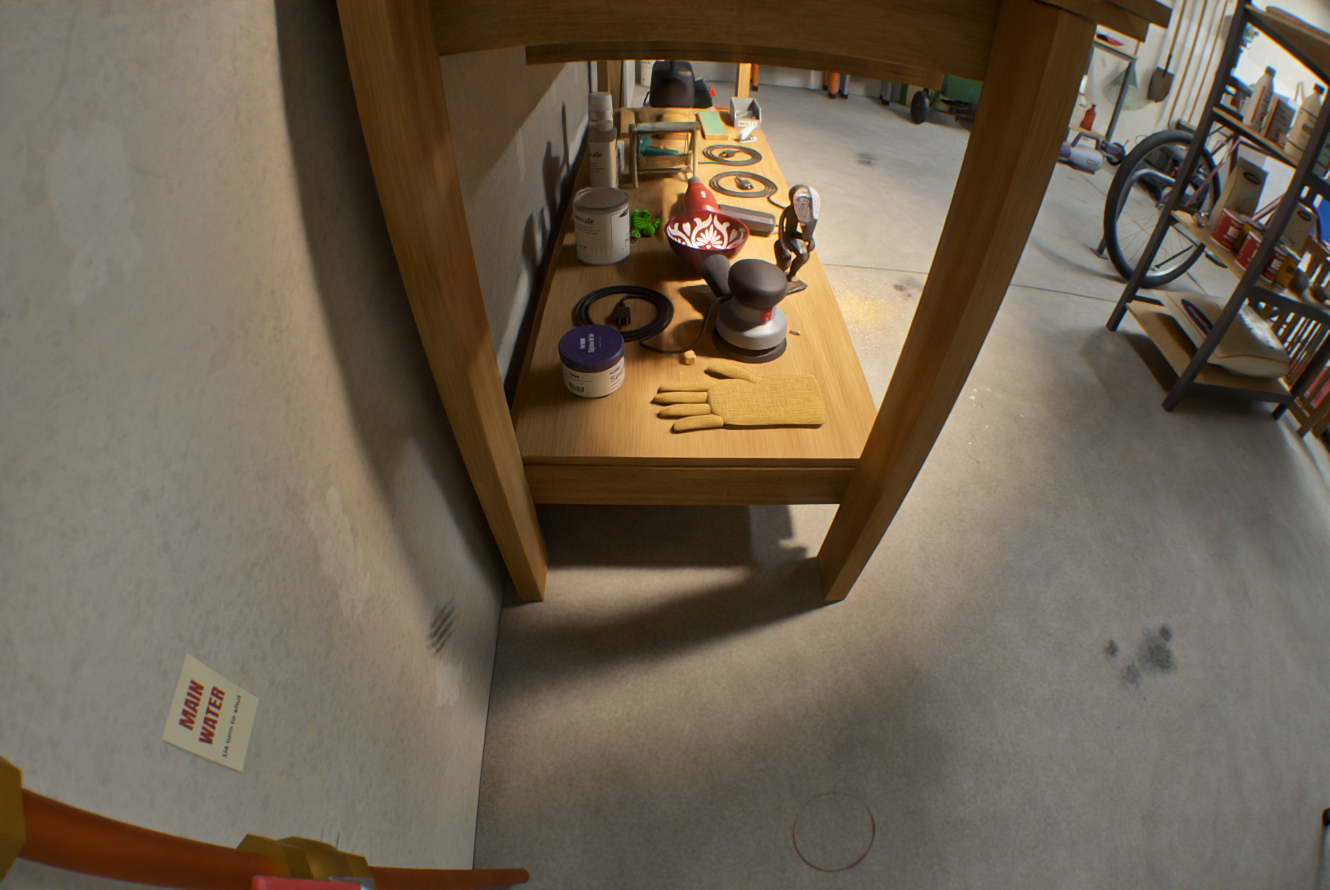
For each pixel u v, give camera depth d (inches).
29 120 4.00
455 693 25.48
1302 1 59.18
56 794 4.44
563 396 33.00
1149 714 28.12
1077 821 24.33
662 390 32.99
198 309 9.33
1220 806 22.19
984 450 44.32
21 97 3.67
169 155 7.55
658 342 36.29
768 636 34.11
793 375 33.73
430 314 18.59
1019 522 39.46
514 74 32.54
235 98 9.06
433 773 21.48
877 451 27.28
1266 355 43.30
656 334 36.70
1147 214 91.66
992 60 13.92
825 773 28.32
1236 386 45.42
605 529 39.17
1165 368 53.87
